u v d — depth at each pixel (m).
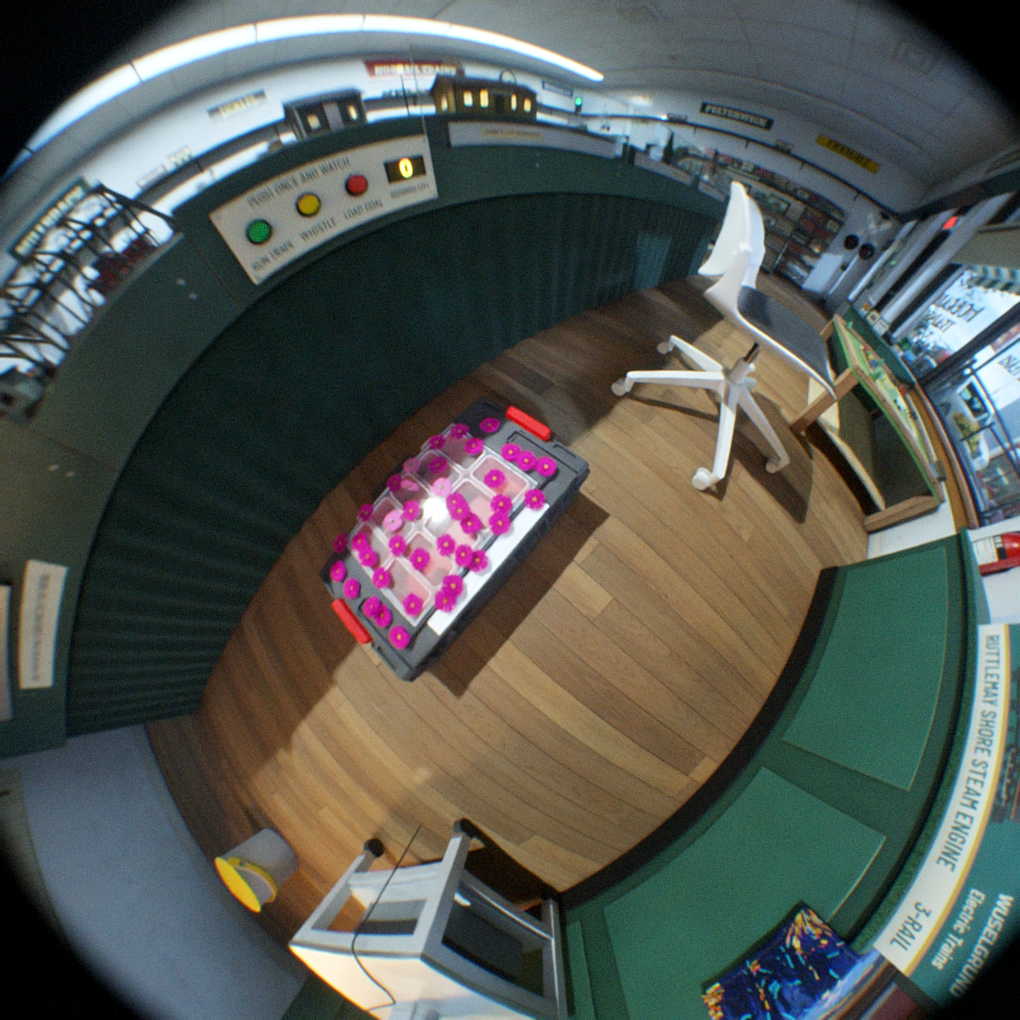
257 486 0.431
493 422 0.570
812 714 0.327
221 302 0.129
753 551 0.667
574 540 0.677
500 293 0.620
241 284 0.137
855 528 0.693
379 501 0.528
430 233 0.329
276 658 0.539
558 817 0.434
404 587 0.520
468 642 0.598
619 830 0.406
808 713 0.341
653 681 0.565
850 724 0.209
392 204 0.203
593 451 0.757
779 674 0.539
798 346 0.338
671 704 0.542
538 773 0.487
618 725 0.530
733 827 0.246
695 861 0.222
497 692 0.561
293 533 0.624
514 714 0.544
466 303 0.576
